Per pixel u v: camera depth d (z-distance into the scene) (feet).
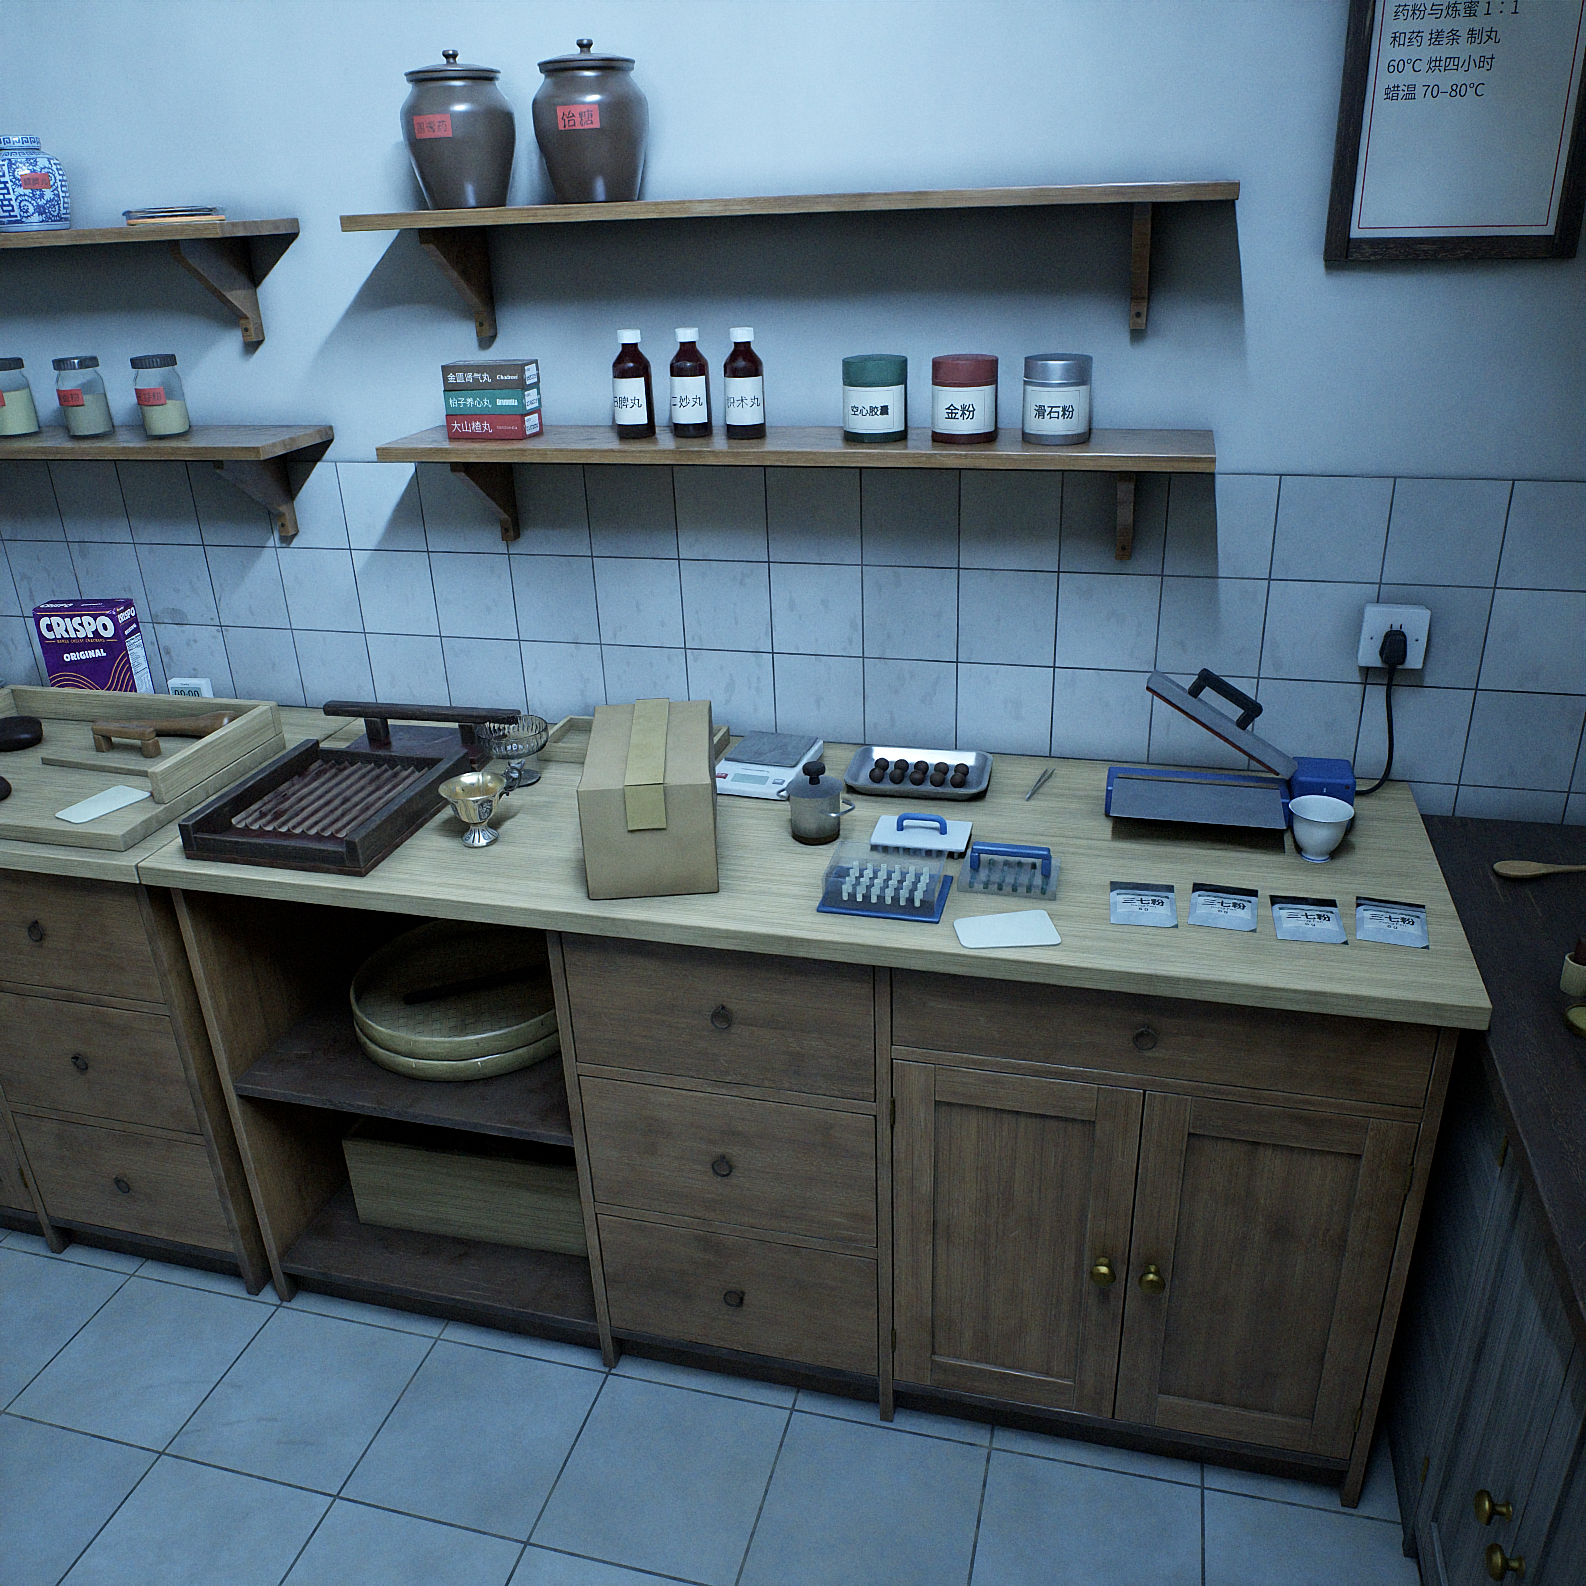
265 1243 7.117
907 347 6.225
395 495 7.214
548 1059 6.781
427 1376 6.787
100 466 7.633
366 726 7.147
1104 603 6.455
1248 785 6.035
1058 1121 5.488
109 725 6.925
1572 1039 4.733
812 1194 5.963
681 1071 5.867
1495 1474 4.619
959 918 5.371
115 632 7.632
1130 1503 5.981
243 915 6.664
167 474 7.537
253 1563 5.847
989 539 6.473
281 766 6.652
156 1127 6.968
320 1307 7.242
